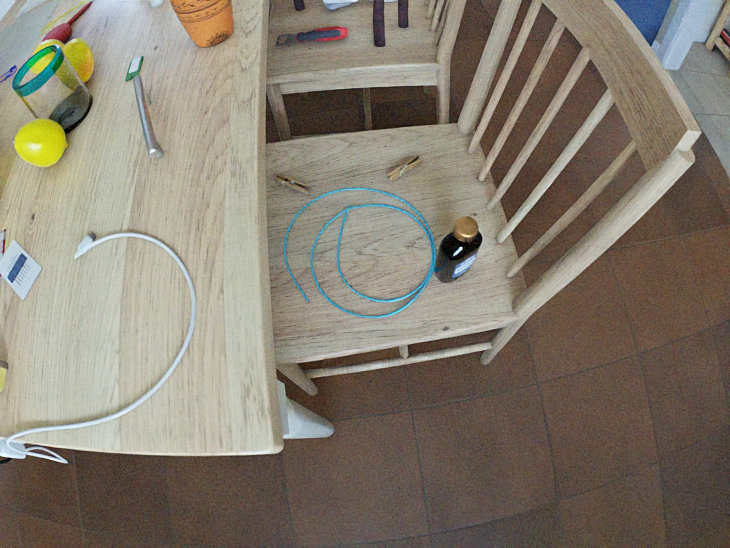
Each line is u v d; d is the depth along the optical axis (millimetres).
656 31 1443
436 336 636
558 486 887
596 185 429
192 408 320
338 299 667
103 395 325
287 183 753
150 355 341
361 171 768
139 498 916
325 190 755
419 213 721
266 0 593
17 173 456
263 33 539
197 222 396
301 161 786
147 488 931
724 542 695
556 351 1045
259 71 488
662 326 1041
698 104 1431
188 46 527
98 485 927
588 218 1209
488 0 1738
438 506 897
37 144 399
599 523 823
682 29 1293
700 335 1012
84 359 340
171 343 345
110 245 392
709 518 751
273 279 687
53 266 386
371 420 1004
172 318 355
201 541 868
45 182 441
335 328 647
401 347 876
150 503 912
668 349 1009
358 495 922
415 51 911
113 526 873
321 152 792
